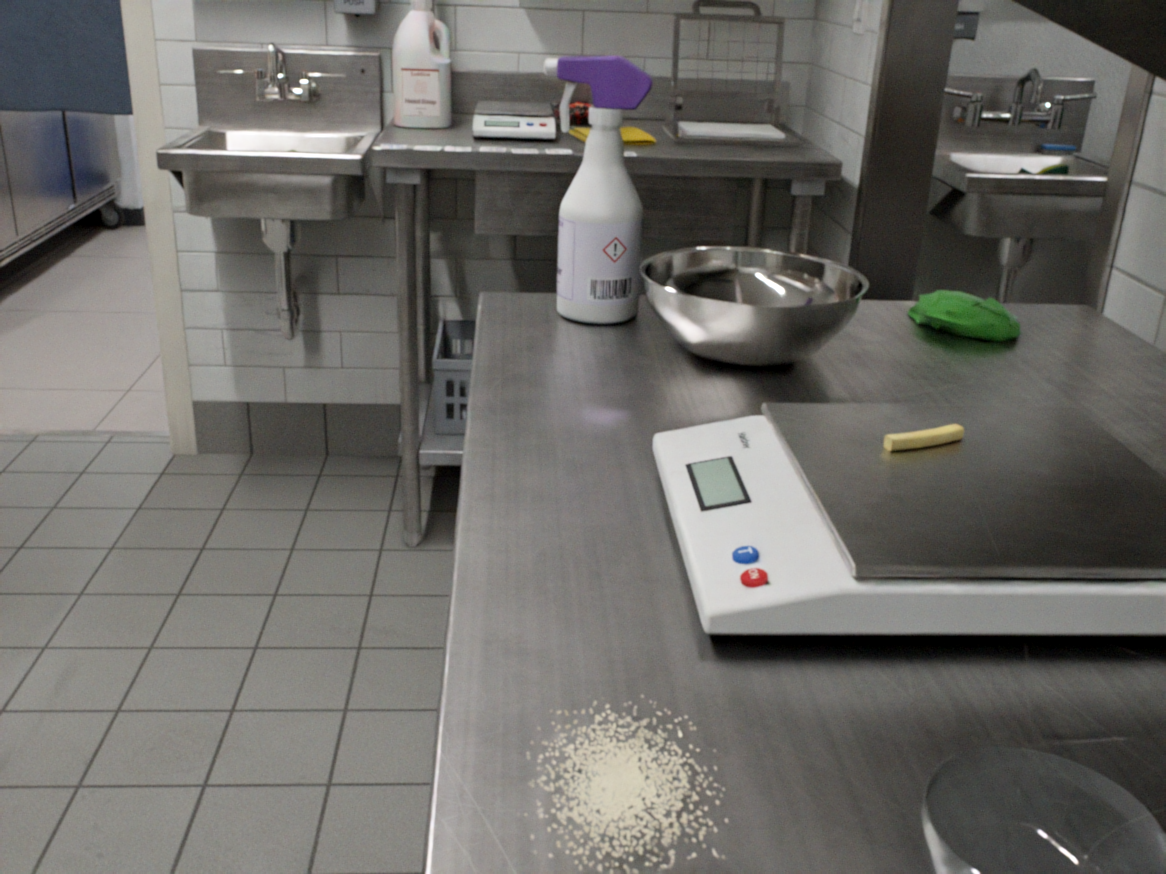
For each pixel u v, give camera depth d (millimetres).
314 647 2232
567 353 1108
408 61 2410
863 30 2318
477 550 736
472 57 2699
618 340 1152
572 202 1165
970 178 2486
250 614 2332
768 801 526
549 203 2308
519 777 535
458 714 577
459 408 2575
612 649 637
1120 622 649
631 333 1175
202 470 2957
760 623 635
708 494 756
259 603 2372
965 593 636
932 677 624
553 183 2293
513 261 2897
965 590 636
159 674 2130
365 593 2425
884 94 2208
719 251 1200
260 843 1740
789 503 729
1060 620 646
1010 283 2748
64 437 3118
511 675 610
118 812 1790
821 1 2647
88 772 1873
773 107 2591
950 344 1183
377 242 2858
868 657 639
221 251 2845
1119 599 643
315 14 2642
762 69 2748
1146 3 1131
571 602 682
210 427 3026
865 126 2306
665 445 843
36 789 1831
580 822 509
